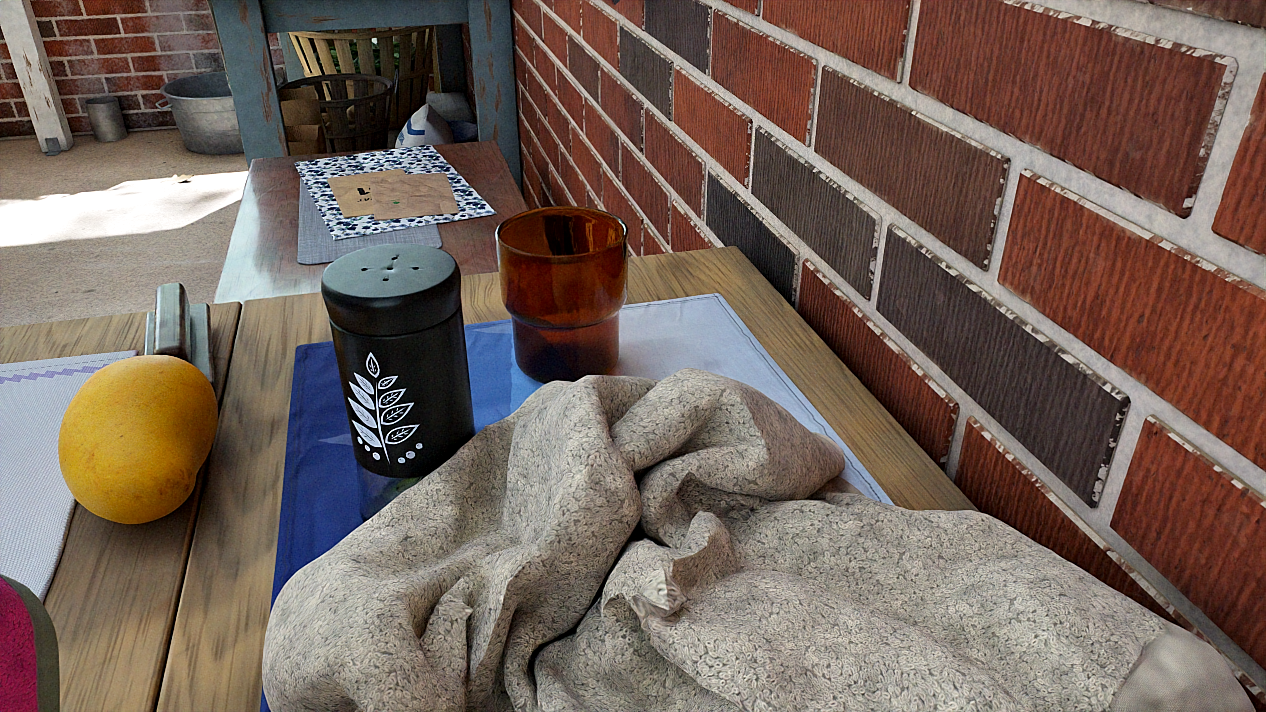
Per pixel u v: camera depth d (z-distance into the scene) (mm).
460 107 3019
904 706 297
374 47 2880
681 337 635
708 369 598
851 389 579
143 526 465
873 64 548
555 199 1712
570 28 1393
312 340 632
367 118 2395
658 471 382
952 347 506
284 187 1590
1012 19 424
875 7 537
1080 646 325
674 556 333
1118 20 367
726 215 829
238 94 1871
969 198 474
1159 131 351
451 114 2947
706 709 311
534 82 1766
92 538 457
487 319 659
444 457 435
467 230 1425
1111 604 344
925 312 528
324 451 519
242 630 405
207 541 455
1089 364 409
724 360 608
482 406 559
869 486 492
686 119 902
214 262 2522
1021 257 439
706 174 876
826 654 311
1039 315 437
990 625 342
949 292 501
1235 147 324
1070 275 408
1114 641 327
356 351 401
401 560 385
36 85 3242
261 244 1376
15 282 2410
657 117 1006
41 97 3264
